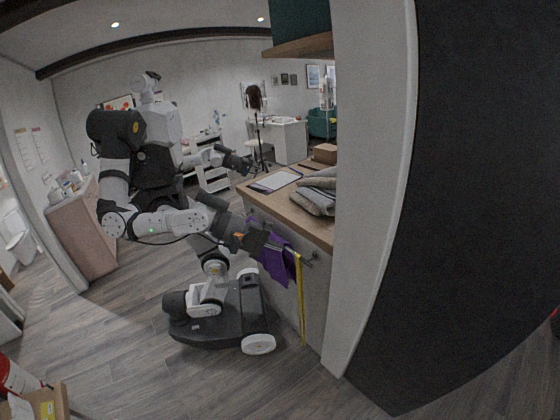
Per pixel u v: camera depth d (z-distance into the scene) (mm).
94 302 1495
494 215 244
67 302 1459
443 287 366
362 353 726
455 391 706
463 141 252
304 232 722
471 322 319
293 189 967
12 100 806
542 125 136
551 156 137
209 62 3176
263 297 1424
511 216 218
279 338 1238
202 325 1176
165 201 803
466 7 143
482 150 231
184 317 1179
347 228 503
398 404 637
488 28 137
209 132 2837
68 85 1951
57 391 284
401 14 206
